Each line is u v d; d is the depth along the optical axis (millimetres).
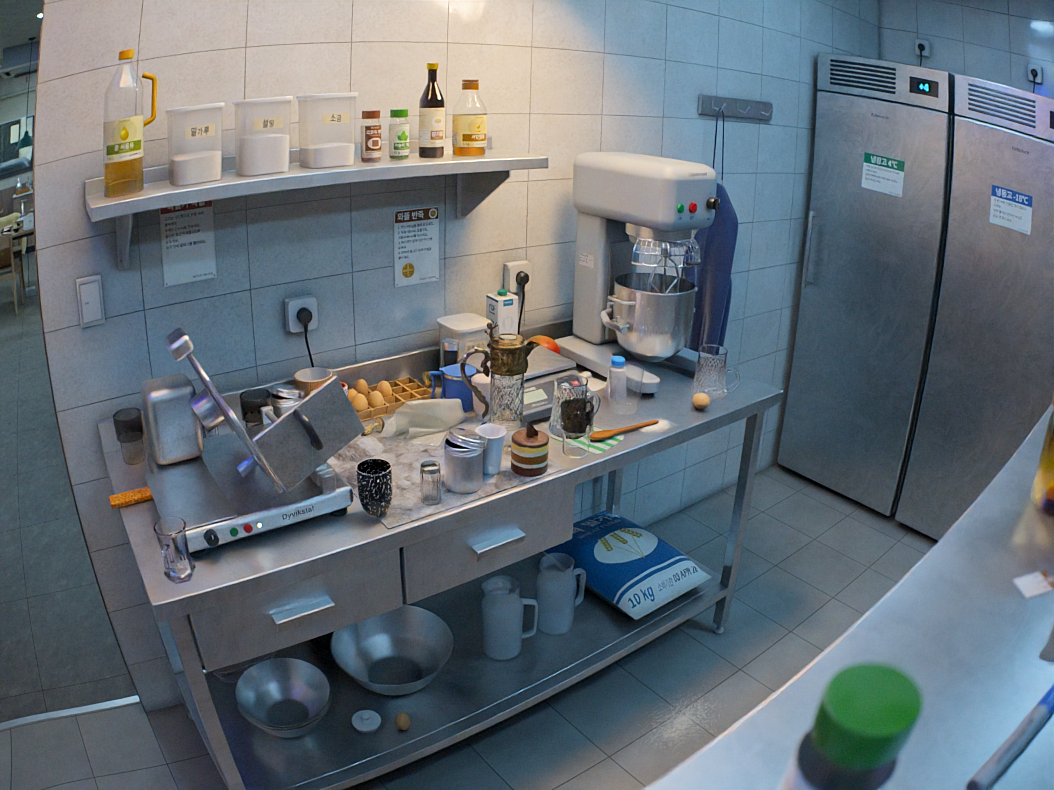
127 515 1433
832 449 3359
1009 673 402
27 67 6004
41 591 2374
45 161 1404
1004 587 501
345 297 2047
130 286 1655
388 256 2094
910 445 3066
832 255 3179
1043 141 2174
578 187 2249
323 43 1783
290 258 1913
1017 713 361
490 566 1674
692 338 3017
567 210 2440
